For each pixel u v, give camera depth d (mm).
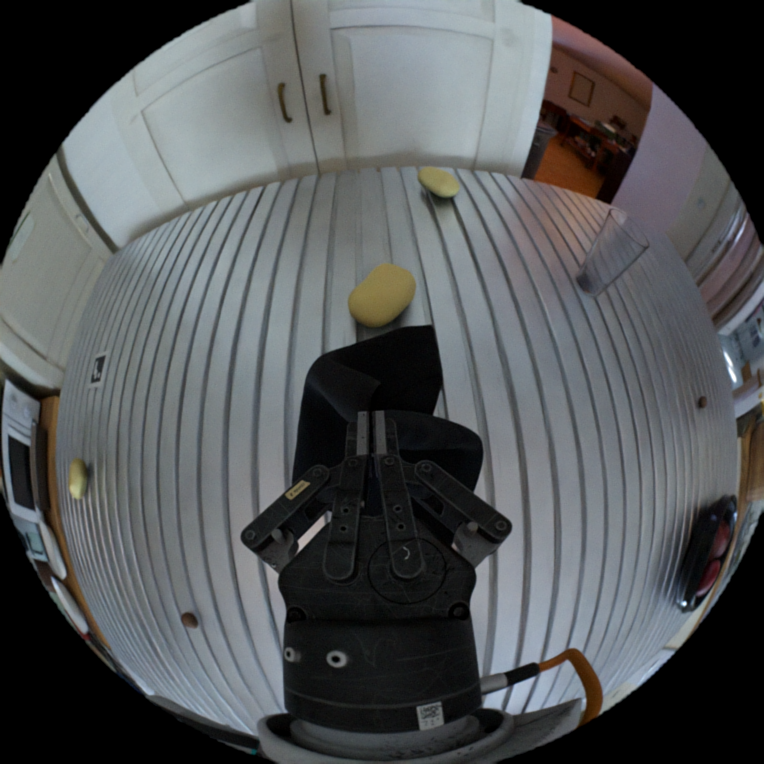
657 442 258
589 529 231
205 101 252
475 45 191
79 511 221
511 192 438
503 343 317
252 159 477
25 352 182
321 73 283
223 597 212
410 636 54
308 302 343
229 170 485
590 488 250
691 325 337
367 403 186
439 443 230
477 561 98
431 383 298
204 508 254
